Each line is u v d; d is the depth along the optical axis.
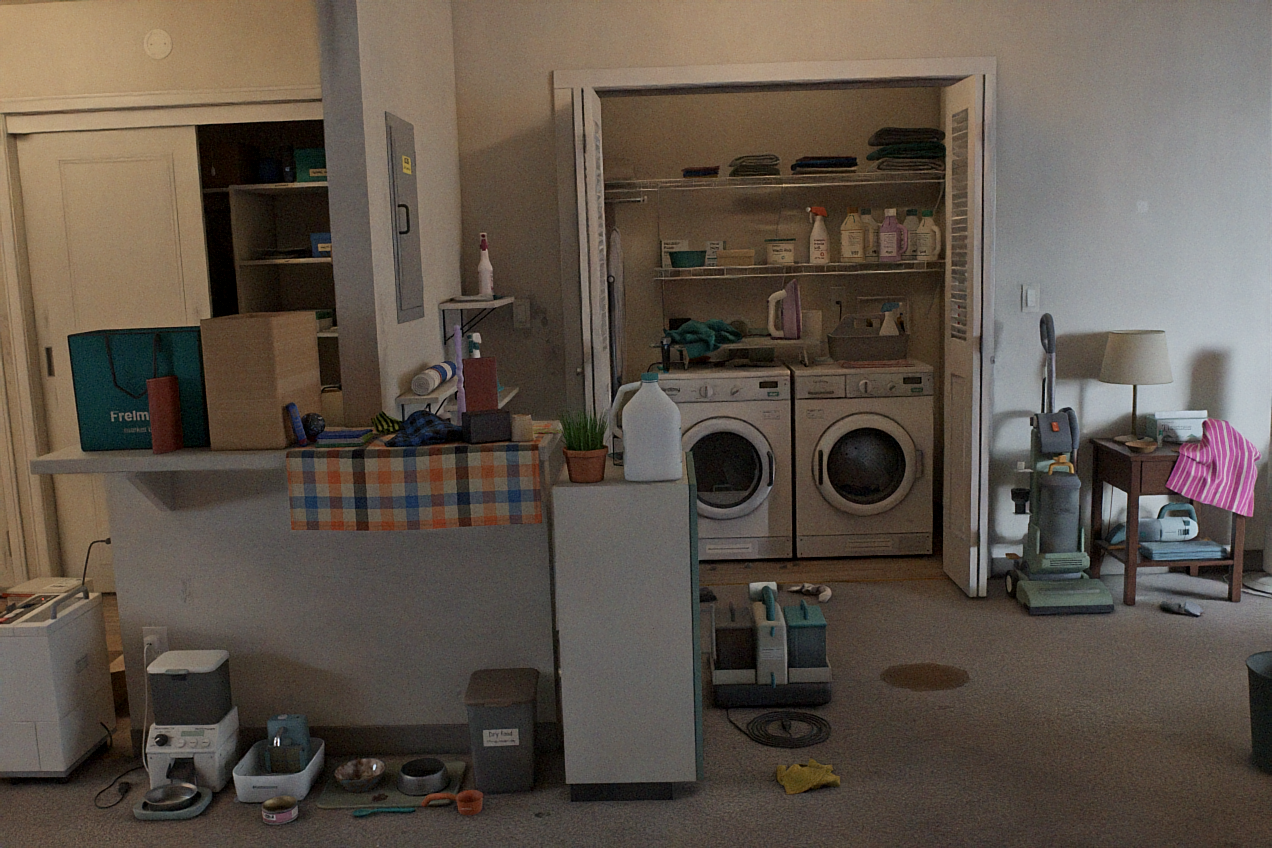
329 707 3.179
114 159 4.529
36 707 2.985
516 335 4.572
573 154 4.443
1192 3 4.322
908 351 5.596
